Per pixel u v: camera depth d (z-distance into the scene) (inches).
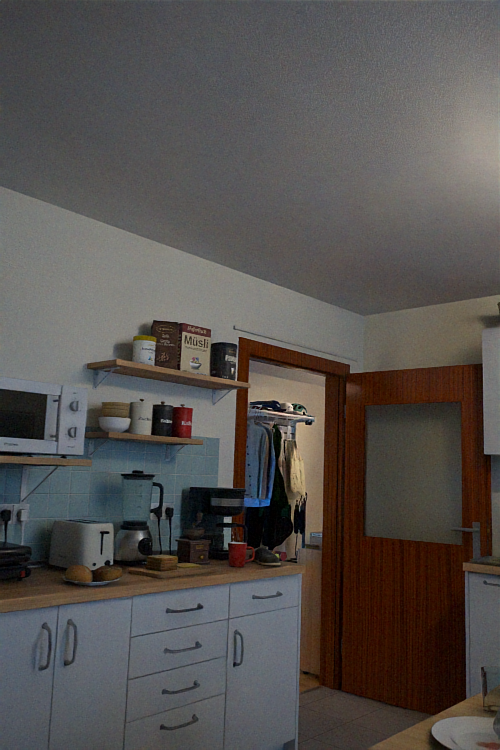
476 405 151.61
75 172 102.42
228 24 67.47
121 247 125.57
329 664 166.82
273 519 252.12
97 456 118.36
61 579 95.55
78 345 117.11
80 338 117.51
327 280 153.64
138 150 94.67
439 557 152.20
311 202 110.39
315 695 159.88
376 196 107.13
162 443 126.62
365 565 163.38
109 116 85.85
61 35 70.13
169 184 105.47
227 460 142.30
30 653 82.36
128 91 80.03
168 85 78.49
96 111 84.76
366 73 74.78
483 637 129.68
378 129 86.63
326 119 84.67
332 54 71.64
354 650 162.16
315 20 66.41
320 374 175.33
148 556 104.92
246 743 108.66
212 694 103.97
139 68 75.38
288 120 85.24
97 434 113.14
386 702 155.38
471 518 148.88
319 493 281.87
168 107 83.22
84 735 87.04
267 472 225.67
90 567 100.91
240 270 148.51
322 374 172.38
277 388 266.51
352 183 102.74
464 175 98.70
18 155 97.51
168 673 97.91
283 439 264.84
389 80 75.93
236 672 108.14
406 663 153.66
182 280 136.44
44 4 65.53
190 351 131.22
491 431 143.79
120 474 121.72
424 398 159.67
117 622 92.03
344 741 132.53
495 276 146.16
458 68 73.27
